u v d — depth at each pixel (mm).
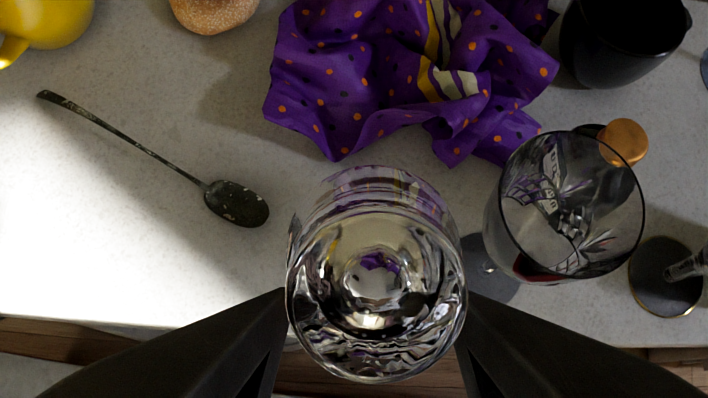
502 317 115
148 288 481
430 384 1245
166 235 495
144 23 552
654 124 552
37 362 542
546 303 496
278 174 516
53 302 473
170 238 494
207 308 479
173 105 529
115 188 504
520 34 481
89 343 1228
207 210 503
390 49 545
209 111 529
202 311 478
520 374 94
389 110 482
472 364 124
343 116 530
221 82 538
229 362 100
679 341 492
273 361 131
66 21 494
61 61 536
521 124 535
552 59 482
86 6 507
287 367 1239
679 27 487
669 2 497
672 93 563
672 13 497
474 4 506
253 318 118
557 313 494
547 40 571
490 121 513
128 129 520
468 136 511
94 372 87
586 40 481
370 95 522
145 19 553
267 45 551
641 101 558
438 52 526
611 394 78
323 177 517
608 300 499
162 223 497
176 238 494
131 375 87
